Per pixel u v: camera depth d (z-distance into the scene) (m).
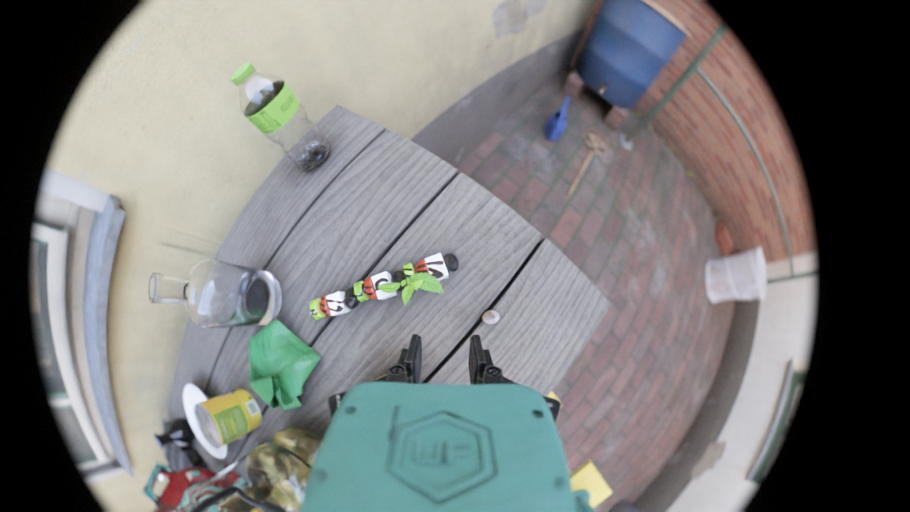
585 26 0.692
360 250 0.289
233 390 0.287
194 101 0.133
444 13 0.292
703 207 0.924
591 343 0.978
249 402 0.265
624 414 0.883
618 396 0.910
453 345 0.264
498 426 0.075
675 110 0.689
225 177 0.273
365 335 0.276
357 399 0.093
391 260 0.283
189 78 0.099
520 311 0.261
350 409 0.089
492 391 0.095
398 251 0.284
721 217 0.812
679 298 0.912
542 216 1.082
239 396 0.258
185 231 0.252
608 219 1.039
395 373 0.135
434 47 0.385
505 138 1.155
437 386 0.101
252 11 0.087
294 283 0.294
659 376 0.874
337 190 0.304
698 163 0.800
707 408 0.628
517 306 0.262
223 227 0.333
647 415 0.846
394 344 0.271
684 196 0.969
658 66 0.402
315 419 0.269
